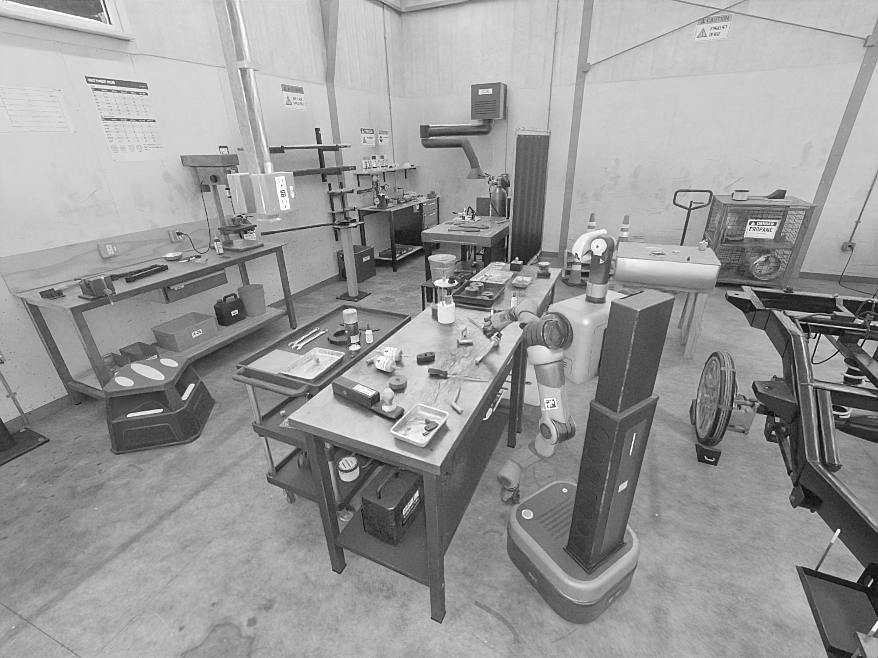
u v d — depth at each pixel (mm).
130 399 2514
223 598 1695
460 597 1675
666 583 1707
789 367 2014
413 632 1560
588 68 5327
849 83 4438
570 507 1773
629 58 5154
